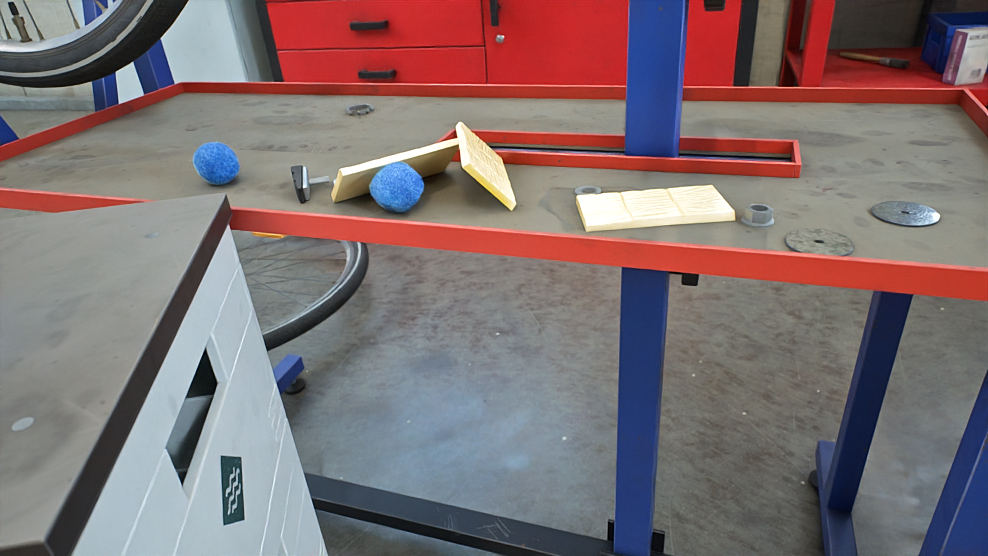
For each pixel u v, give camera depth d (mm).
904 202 447
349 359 1315
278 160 626
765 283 1445
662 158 526
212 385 548
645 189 503
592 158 544
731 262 386
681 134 606
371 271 1626
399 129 684
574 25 1830
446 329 1382
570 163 553
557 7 1818
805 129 592
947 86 1659
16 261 407
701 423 1088
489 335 1351
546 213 479
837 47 2324
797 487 962
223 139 699
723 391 1152
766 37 2368
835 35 2307
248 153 651
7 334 333
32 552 221
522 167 563
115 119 805
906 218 427
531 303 1445
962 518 435
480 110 723
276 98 838
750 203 468
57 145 724
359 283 1411
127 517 285
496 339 1337
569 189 514
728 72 1782
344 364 1302
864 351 735
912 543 870
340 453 1090
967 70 1645
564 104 719
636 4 484
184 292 374
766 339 1272
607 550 826
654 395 654
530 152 561
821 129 589
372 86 808
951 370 1157
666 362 1233
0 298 367
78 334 328
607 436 1078
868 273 364
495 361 1274
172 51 2221
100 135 747
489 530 865
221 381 442
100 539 262
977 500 425
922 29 2227
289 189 558
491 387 1208
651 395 655
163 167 633
